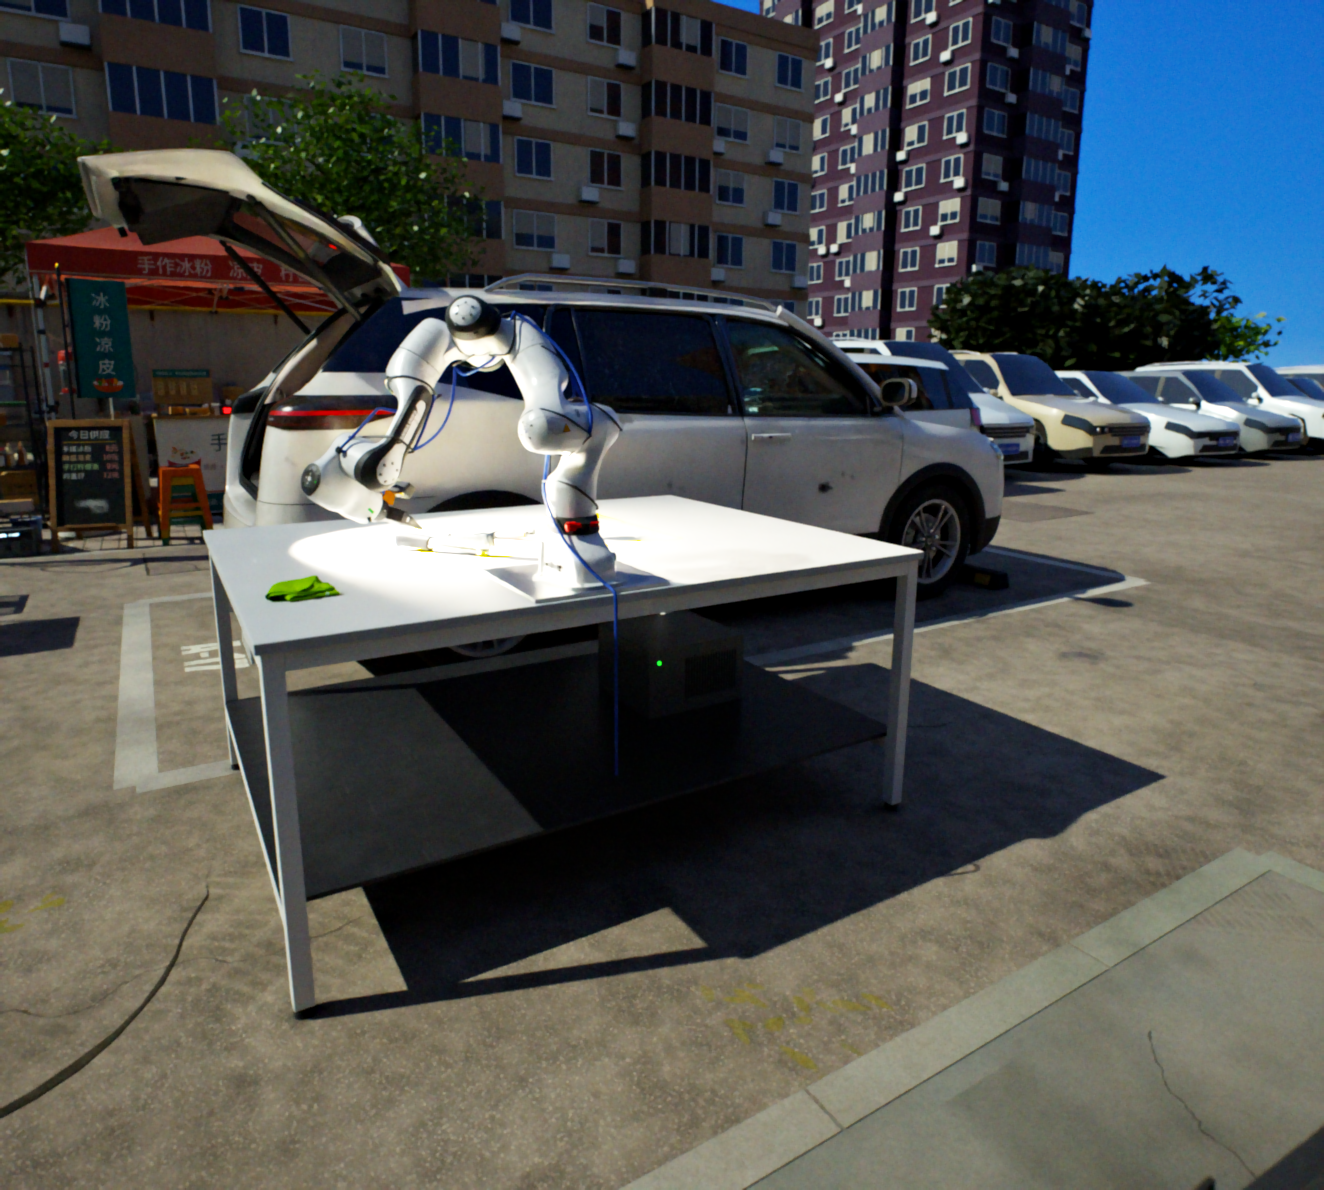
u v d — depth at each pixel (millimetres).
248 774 2123
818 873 2128
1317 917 1951
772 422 4035
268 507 3047
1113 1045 1570
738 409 3981
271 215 3031
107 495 6076
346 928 1895
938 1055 1543
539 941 1860
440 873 2114
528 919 1936
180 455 7375
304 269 4042
